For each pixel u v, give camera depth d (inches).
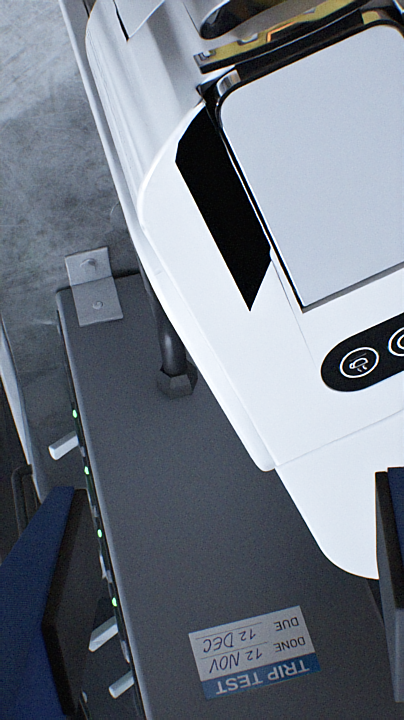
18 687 5.05
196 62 10.59
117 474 24.81
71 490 6.60
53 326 30.49
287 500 23.87
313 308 13.48
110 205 28.08
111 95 12.97
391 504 6.17
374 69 11.20
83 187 27.49
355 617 21.62
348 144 11.81
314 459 15.54
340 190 12.24
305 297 13.27
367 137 11.80
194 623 21.86
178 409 26.06
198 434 25.45
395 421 15.38
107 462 25.09
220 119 11.25
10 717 4.86
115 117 12.73
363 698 20.32
